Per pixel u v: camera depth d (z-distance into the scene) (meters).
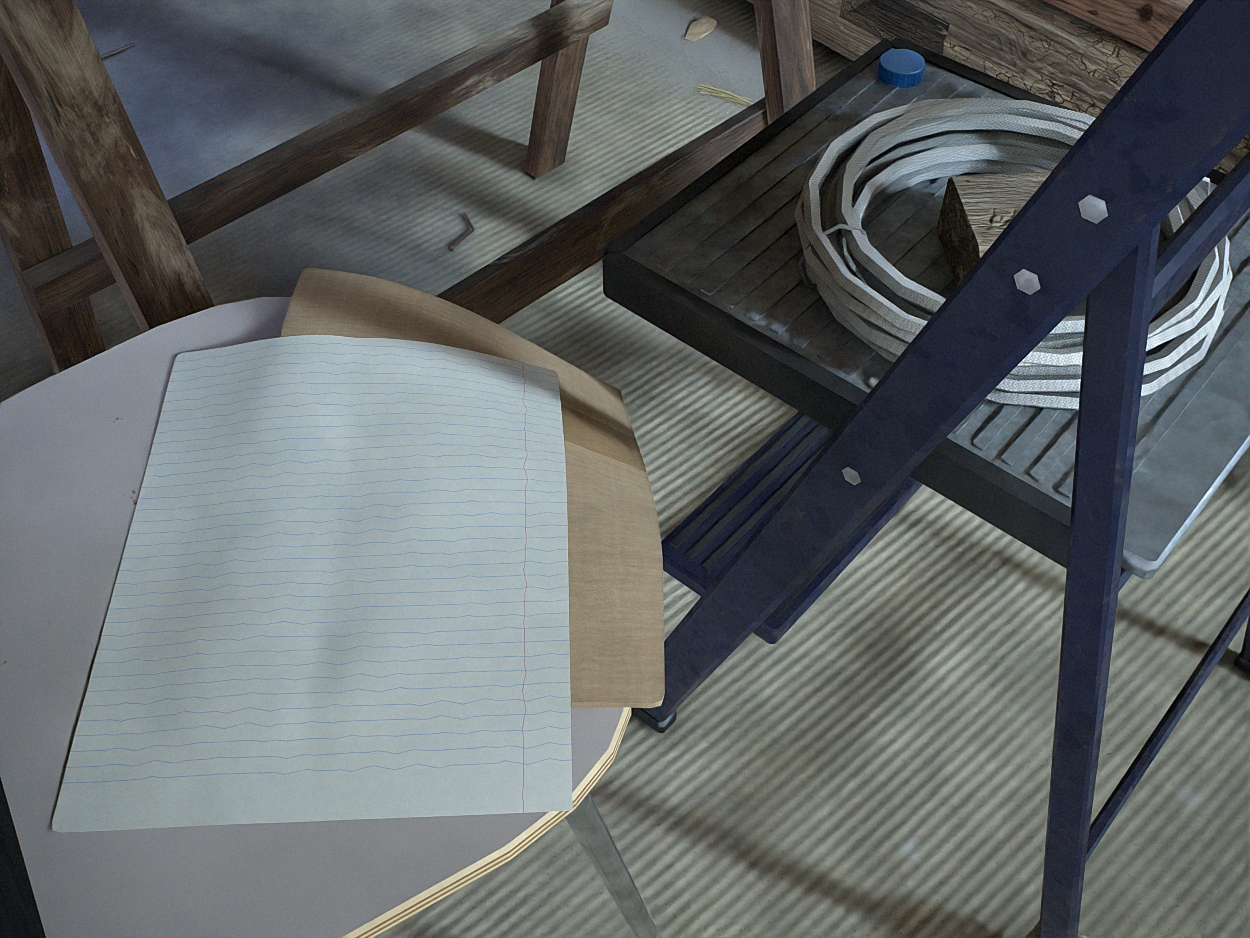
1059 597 1.138
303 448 0.647
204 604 0.592
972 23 1.469
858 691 1.078
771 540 0.762
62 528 0.626
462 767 0.540
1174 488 0.662
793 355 0.724
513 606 0.589
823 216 0.756
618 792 1.019
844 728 1.055
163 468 0.650
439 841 0.521
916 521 1.194
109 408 0.678
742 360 0.744
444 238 1.464
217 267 1.432
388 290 0.748
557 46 1.309
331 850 0.519
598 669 0.568
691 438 1.263
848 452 0.661
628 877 0.709
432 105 1.229
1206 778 1.025
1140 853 0.985
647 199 1.110
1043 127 0.797
